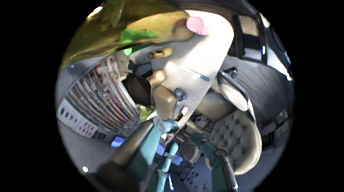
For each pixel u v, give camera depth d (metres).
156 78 0.226
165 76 0.255
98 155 0.509
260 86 0.422
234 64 0.563
